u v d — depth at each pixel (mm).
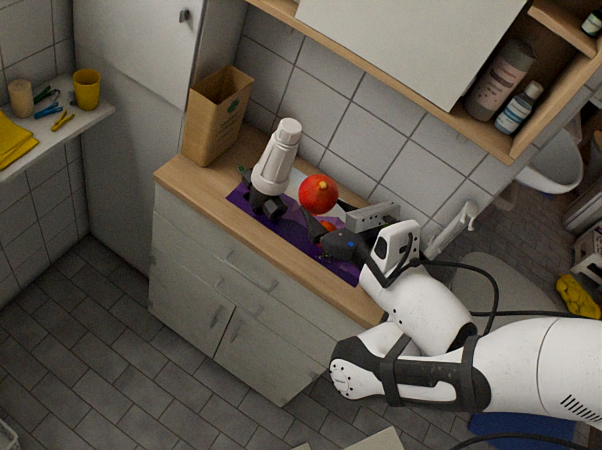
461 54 644
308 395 1661
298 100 1027
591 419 377
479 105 721
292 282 977
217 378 1589
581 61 601
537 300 1475
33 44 939
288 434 1550
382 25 677
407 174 1007
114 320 1586
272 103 1071
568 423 1930
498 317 1369
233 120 990
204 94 944
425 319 561
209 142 948
